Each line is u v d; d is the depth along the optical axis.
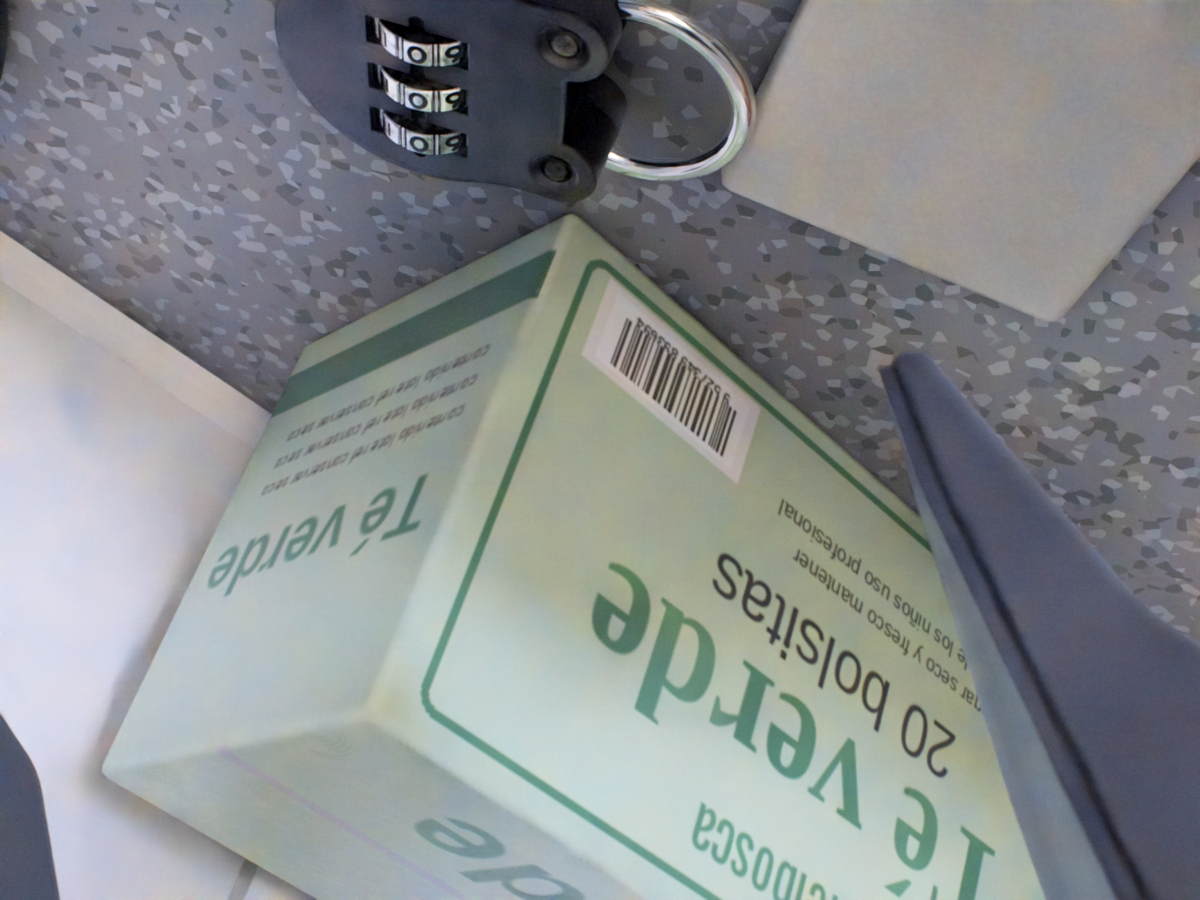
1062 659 0.081
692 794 0.224
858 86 0.194
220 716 0.223
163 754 0.230
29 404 0.279
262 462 0.264
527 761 0.208
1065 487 0.252
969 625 0.094
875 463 0.261
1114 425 0.237
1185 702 0.076
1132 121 0.186
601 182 0.229
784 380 0.251
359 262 0.259
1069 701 0.079
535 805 0.208
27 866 0.116
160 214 0.264
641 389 0.235
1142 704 0.077
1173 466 0.241
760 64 0.204
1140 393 0.231
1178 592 0.265
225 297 0.277
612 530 0.226
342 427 0.249
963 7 0.181
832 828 0.240
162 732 0.233
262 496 0.256
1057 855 0.089
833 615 0.249
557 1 0.189
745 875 0.227
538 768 0.209
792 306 0.238
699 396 0.242
